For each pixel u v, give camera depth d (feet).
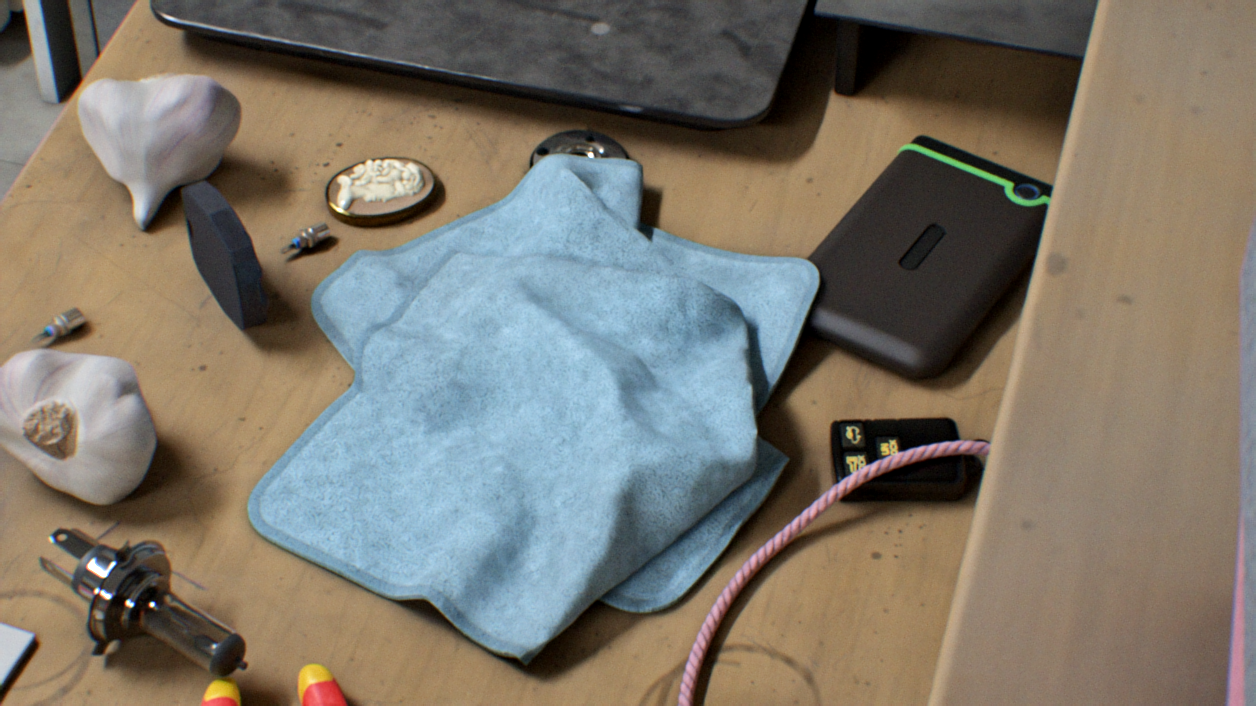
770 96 3.856
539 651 3.172
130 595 3.139
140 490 3.398
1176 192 1.226
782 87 3.996
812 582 3.291
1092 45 1.309
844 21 3.883
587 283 3.553
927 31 3.814
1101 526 1.077
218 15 3.991
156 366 3.561
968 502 3.388
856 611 3.257
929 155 3.803
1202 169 1.238
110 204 3.798
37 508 3.375
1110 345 1.153
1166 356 1.148
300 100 3.970
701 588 3.283
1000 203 3.728
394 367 3.471
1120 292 1.178
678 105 3.840
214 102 3.725
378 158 3.841
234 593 3.275
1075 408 1.125
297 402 3.513
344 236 3.751
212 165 3.798
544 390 3.422
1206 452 1.107
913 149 3.813
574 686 3.172
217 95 3.733
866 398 3.522
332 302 3.637
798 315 3.564
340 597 3.270
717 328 3.530
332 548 3.313
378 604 3.263
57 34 8.505
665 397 3.394
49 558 3.315
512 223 3.751
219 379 3.544
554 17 3.990
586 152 3.849
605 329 3.482
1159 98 1.276
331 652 3.208
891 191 3.746
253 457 3.441
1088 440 1.112
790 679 3.180
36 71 8.742
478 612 3.224
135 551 3.150
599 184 3.763
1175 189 1.228
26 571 3.299
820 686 3.173
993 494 1.090
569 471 3.335
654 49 3.935
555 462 3.356
